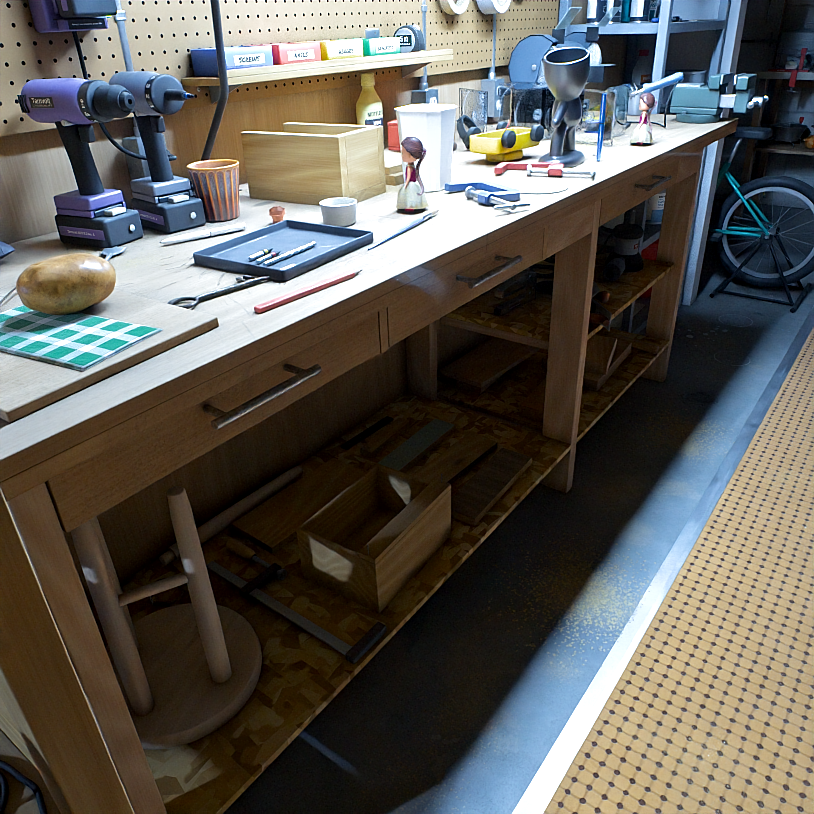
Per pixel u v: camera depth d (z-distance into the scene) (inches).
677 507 73.52
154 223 43.61
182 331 27.90
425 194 50.22
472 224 42.48
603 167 56.91
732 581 63.36
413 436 74.37
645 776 47.38
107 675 30.55
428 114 47.67
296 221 42.26
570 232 58.06
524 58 79.00
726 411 90.65
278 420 67.70
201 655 48.62
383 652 58.04
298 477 69.60
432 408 80.93
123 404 23.83
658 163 62.09
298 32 55.34
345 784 47.96
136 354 26.24
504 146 57.65
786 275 123.98
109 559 44.80
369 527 61.61
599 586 63.82
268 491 65.95
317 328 30.96
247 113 54.82
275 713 45.73
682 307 122.86
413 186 44.73
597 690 53.75
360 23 60.54
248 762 42.69
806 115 171.76
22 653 16.31
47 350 26.36
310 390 36.51
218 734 44.47
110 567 44.92
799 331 112.04
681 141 67.26
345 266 36.05
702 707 51.95
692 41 105.76
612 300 79.26
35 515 25.66
